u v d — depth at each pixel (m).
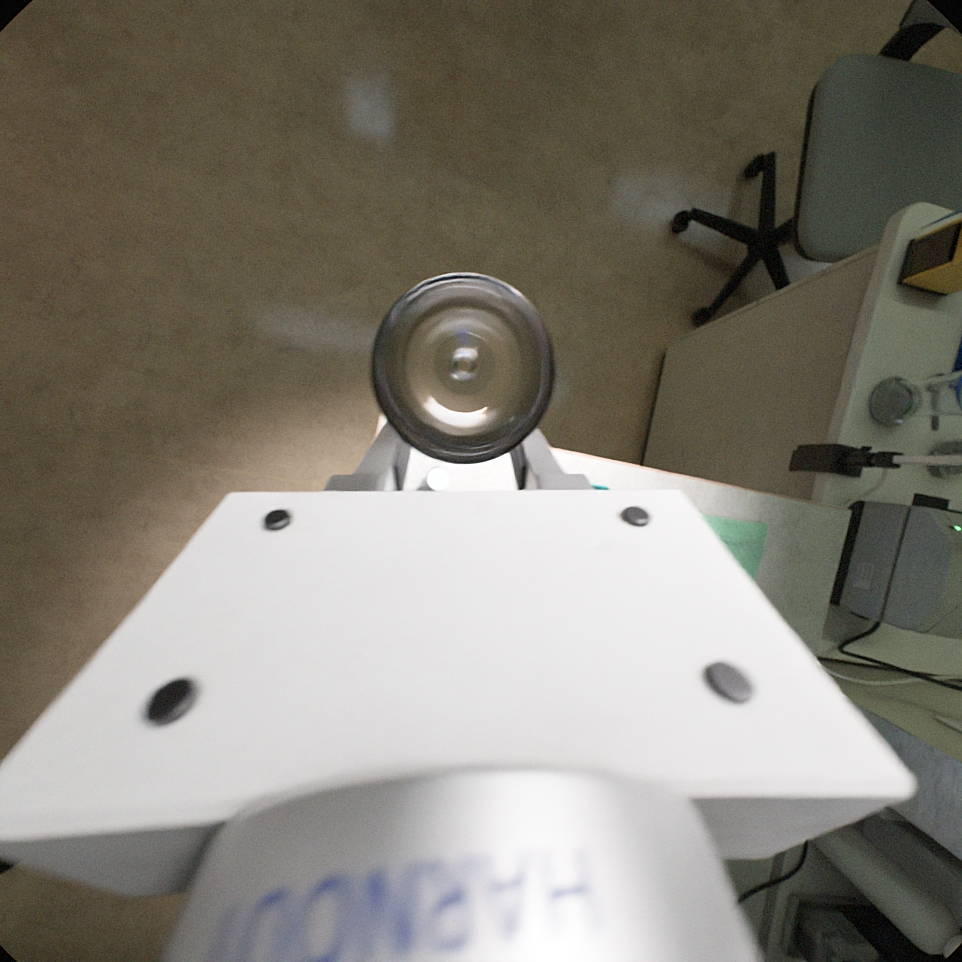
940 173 0.945
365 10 1.143
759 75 1.333
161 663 0.057
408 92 1.176
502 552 0.077
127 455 1.146
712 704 0.054
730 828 0.057
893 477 0.690
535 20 1.213
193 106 1.099
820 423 0.764
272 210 1.147
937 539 0.559
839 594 0.661
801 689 0.056
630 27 1.257
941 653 0.737
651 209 1.318
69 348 1.103
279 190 1.146
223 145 1.116
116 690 0.054
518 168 1.241
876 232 0.942
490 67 1.204
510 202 1.246
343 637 0.061
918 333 0.671
